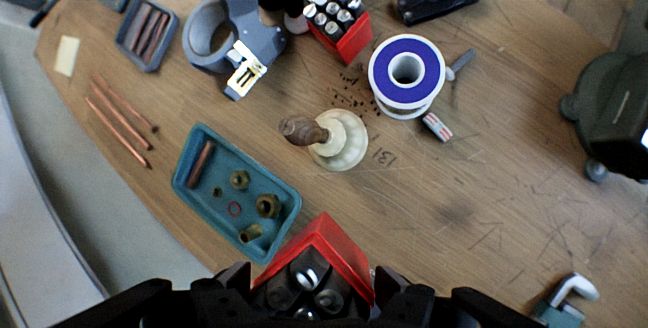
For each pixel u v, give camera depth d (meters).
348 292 0.113
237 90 0.298
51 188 0.312
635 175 0.189
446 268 0.291
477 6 0.261
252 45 0.289
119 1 0.416
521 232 0.264
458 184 0.282
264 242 0.353
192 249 0.399
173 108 0.393
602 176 0.223
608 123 0.193
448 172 0.285
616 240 0.227
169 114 0.396
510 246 0.268
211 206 0.376
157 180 0.413
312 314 0.107
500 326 0.062
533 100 0.252
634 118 0.158
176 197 0.401
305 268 0.105
